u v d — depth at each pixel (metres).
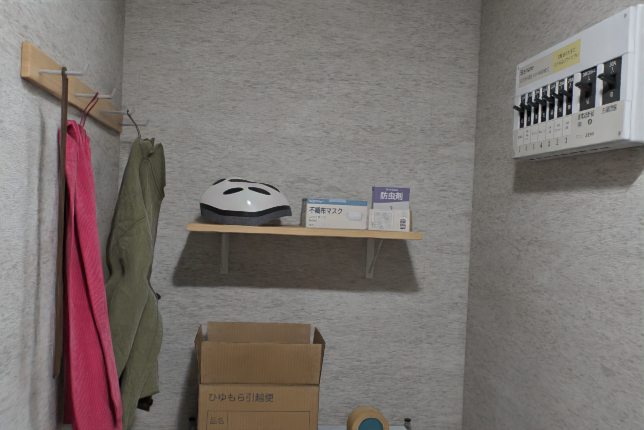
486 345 1.931
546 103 1.480
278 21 2.017
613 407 1.270
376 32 2.054
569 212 1.473
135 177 1.595
